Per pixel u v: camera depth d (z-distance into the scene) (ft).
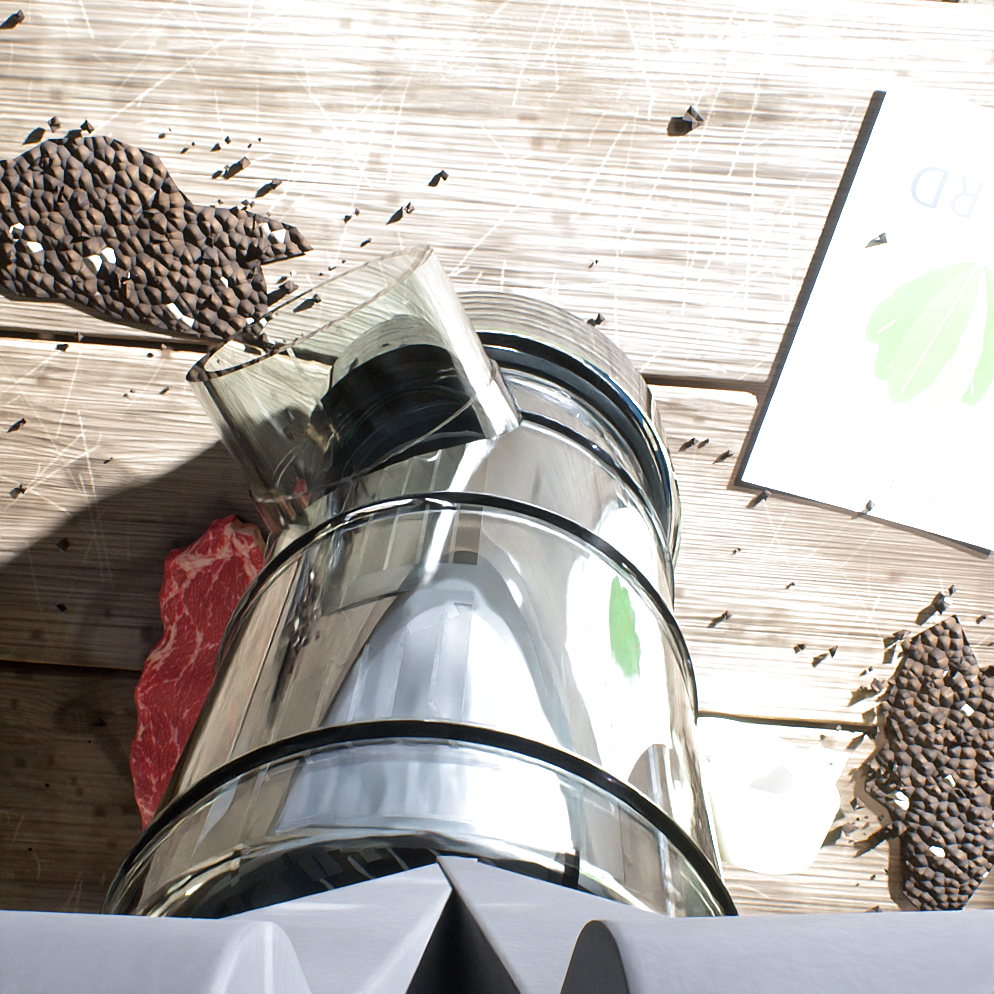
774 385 1.462
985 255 1.393
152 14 1.355
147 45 1.365
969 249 1.391
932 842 1.629
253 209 1.417
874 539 1.514
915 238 1.390
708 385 1.482
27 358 1.481
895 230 1.388
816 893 1.677
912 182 1.372
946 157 1.362
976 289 1.405
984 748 1.583
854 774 1.618
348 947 0.247
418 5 1.343
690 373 1.458
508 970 0.227
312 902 0.293
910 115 1.353
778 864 1.452
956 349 1.428
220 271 1.428
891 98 1.348
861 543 1.513
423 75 1.365
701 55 1.348
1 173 1.405
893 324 1.422
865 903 1.679
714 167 1.384
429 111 1.376
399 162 1.395
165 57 1.368
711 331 1.442
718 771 1.493
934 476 1.480
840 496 1.494
